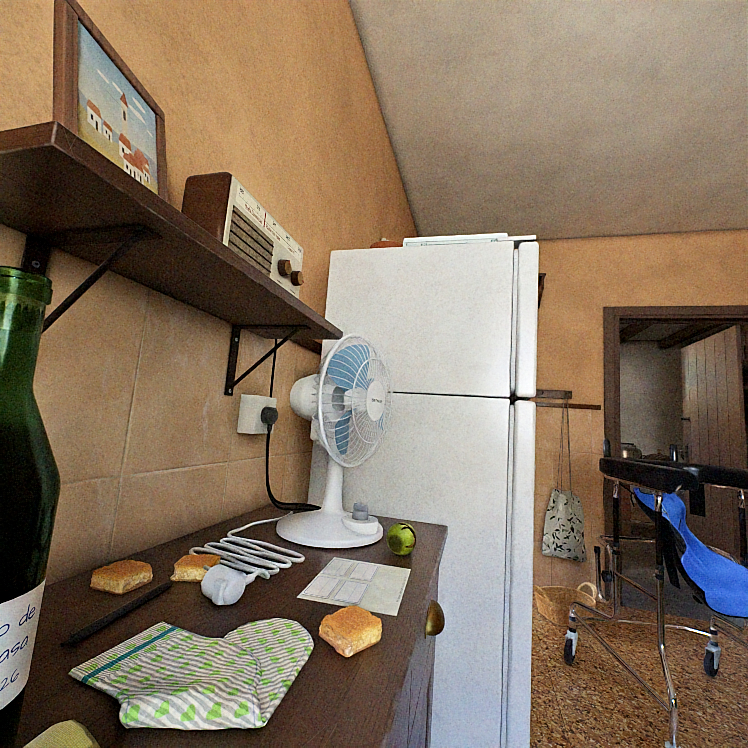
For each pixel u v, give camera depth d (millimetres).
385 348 1064
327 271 1266
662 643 1349
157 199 361
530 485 917
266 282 549
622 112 1745
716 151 1934
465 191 2411
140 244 430
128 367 559
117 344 541
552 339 2820
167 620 393
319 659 348
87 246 446
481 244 1035
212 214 555
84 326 494
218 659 324
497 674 877
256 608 430
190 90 655
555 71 1572
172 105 619
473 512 941
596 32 1410
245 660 323
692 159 2000
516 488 925
